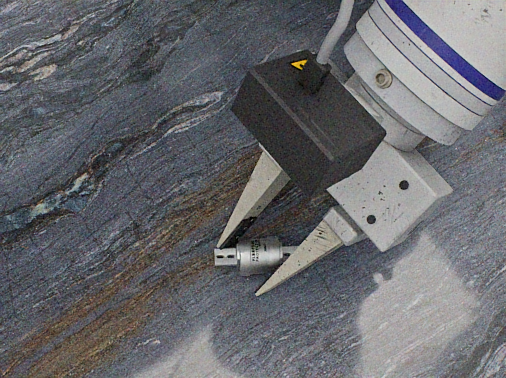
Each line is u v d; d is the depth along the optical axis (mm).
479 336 503
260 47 601
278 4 623
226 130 564
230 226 491
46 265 506
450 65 362
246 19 613
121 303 498
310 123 324
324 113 333
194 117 567
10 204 524
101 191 534
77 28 599
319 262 521
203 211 533
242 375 482
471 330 505
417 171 409
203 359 485
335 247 456
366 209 424
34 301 493
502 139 579
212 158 552
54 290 498
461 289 519
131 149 551
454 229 540
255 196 475
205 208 534
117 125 560
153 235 522
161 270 511
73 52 588
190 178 544
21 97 565
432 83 368
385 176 415
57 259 508
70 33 596
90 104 566
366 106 381
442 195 411
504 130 583
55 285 500
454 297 516
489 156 570
